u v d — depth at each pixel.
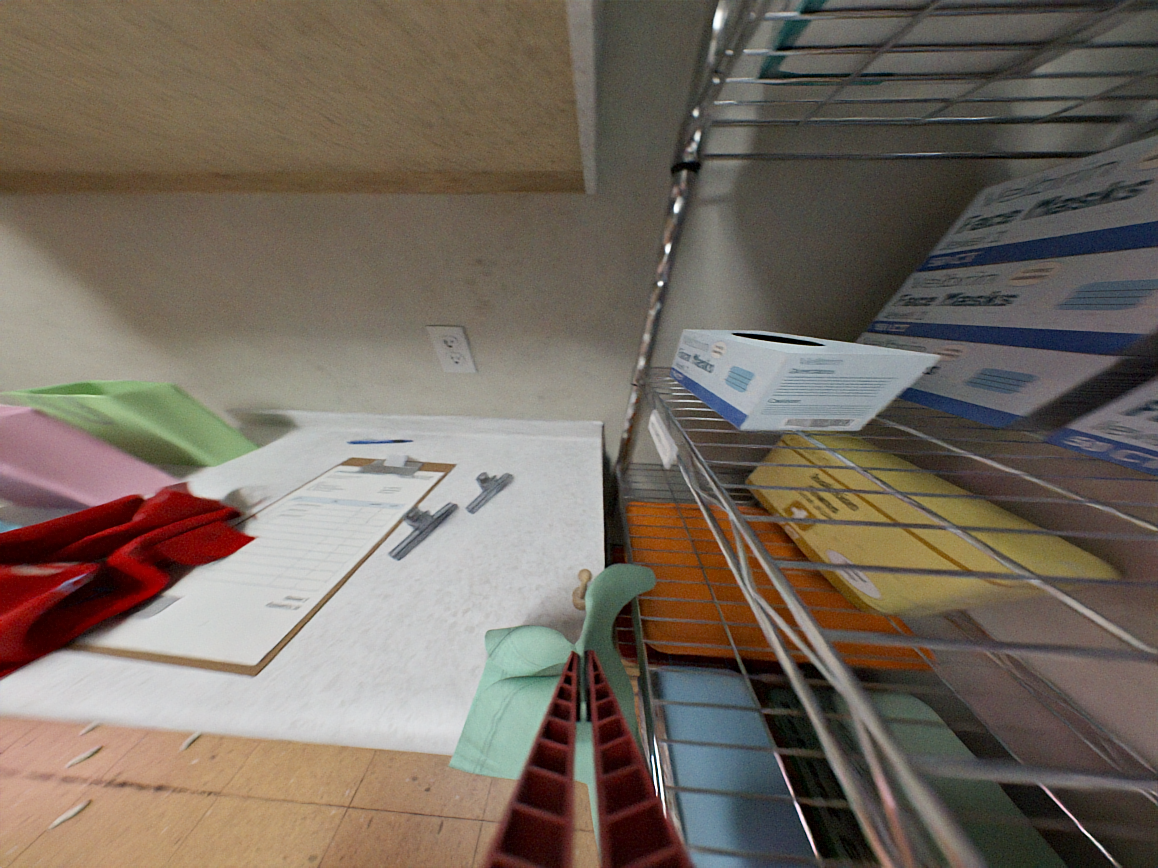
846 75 0.184
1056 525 0.258
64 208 0.330
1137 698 0.216
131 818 0.499
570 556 0.297
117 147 0.248
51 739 0.586
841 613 0.358
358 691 0.190
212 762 0.561
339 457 0.477
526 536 0.321
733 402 0.208
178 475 0.421
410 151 0.246
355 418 0.552
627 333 0.406
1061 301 0.185
